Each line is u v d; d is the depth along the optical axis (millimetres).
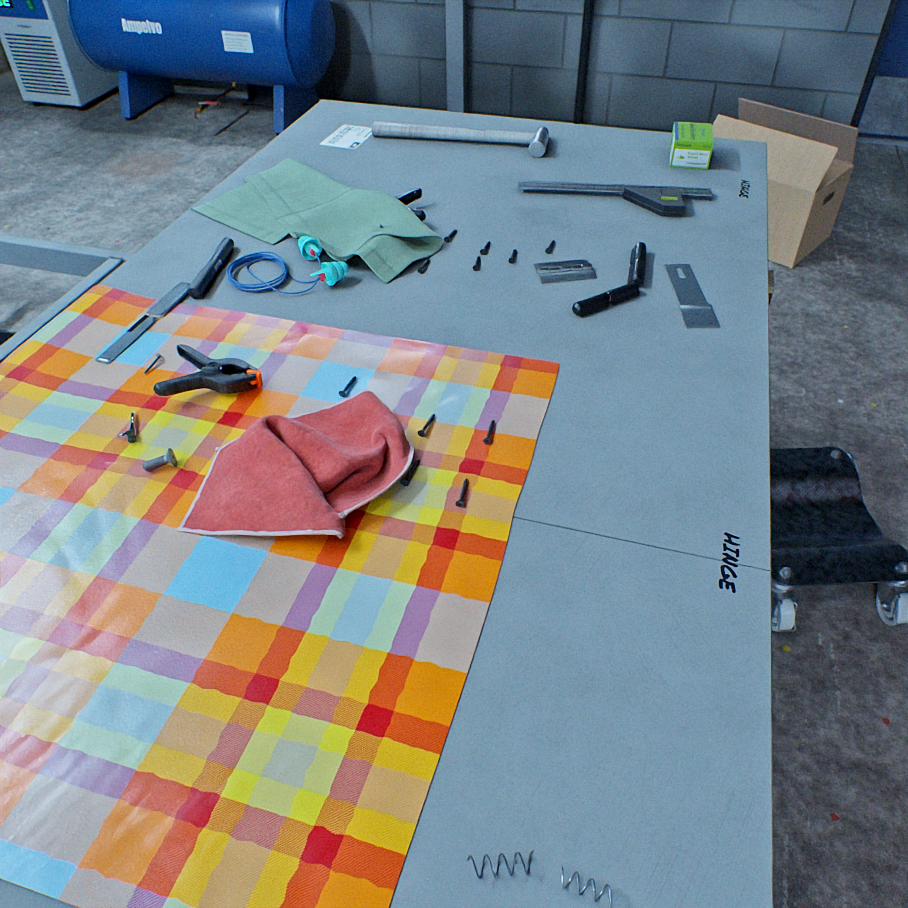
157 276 1030
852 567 1484
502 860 489
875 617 1544
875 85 3235
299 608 632
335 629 617
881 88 3236
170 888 478
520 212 1158
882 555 1505
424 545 681
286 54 3149
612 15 3209
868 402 2041
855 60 3068
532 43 3370
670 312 954
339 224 1117
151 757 540
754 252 1062
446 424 800
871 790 1290
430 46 3501
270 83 3353
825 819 1256
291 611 630
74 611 632
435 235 1066
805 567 1485
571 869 485
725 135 2538
